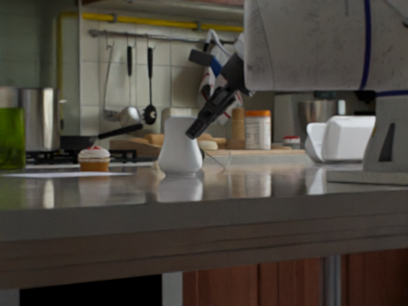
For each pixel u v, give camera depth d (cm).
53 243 90.5
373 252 329.5
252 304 296.0
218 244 103.9
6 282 87.6
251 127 305.9
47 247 90.1
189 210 98.9
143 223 95.5
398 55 133.5
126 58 334.4
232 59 169.2
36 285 89.4
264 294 298.5
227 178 157.5
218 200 101.3
